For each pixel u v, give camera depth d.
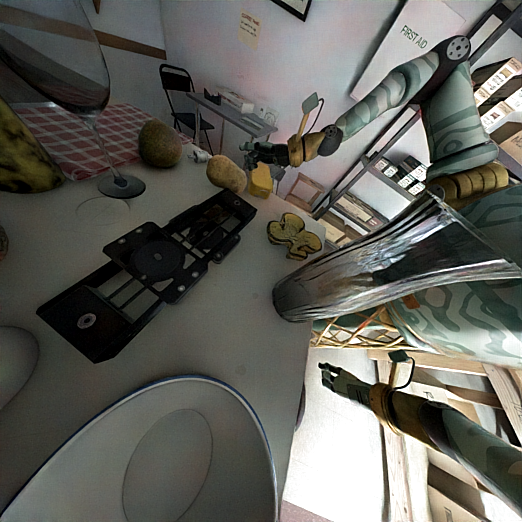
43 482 0.063
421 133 1.100
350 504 0.712
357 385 0.250
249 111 1.383
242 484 0.098
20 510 0.057
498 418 1.426
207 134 1.846
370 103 0.233
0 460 0.086
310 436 0.812
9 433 0.092
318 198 1.870
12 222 0.154
